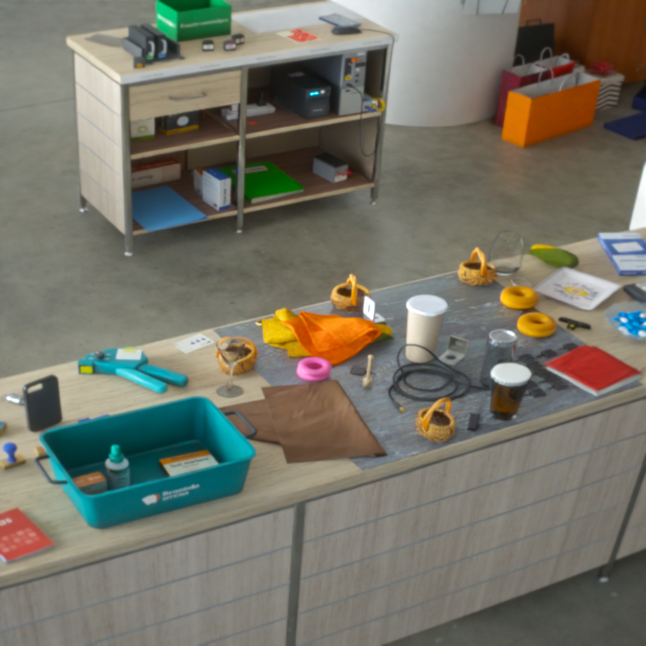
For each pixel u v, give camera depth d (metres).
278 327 3.422
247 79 5.699
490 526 3.408
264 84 5.758
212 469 2.784
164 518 2.819
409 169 6.222
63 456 2.905
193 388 3.224
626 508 3.695
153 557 2.850
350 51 5.302
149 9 7.999
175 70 4.956
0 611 2.732
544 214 5.900
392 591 3.391
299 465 2.992
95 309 5.093
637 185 6.196
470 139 6.539
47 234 5.571
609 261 3.831
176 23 5.119
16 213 5.718
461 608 3.620
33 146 6.290
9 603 2.728
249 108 5.482
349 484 2.984
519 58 6.982
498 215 5.872
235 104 5.426
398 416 3.159
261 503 2.880
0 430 3.024
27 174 6.037
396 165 6.252
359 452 3.024
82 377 3.242
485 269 3.621
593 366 3.354
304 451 3.024
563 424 3.264
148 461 2.974
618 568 3.976
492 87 6.645
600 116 6.869
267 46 5.167
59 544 2.732
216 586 3.024
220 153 5.890
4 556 2.678
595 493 3.555
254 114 5.483
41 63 7.196
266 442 3.058
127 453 2.981
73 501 2.812
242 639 3.217
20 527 2.756
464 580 3.526
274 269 5.398
